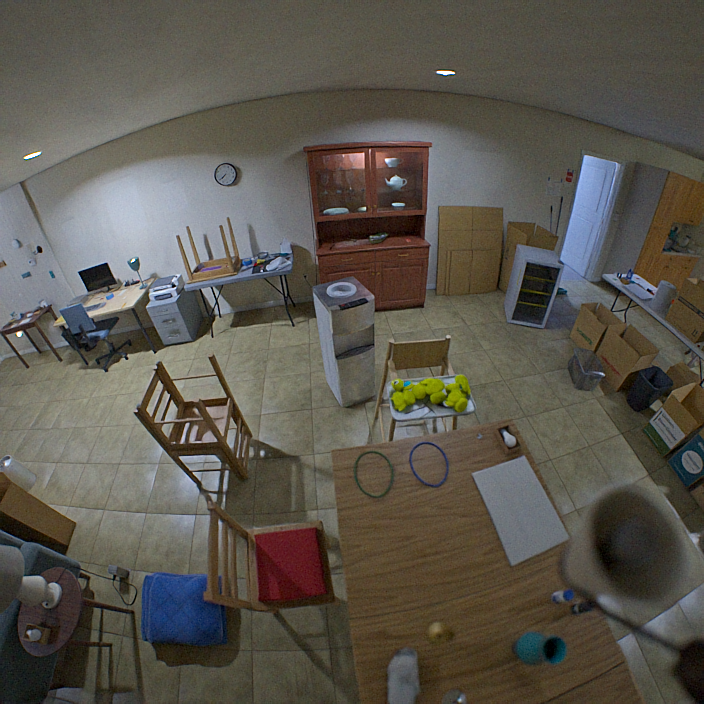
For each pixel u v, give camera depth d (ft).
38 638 2.258
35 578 2.642
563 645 1.704
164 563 5.042
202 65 3.257
